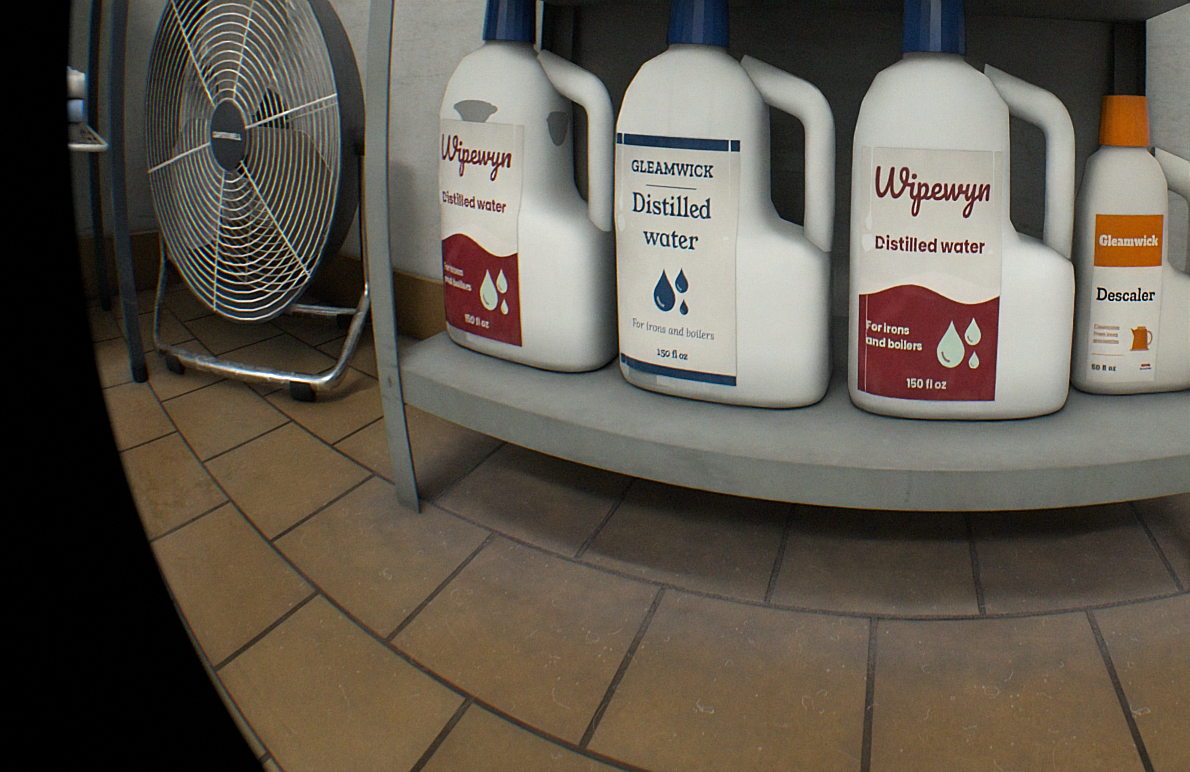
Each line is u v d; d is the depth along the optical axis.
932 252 0.553
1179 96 0.894
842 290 0.886
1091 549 0.576
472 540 0.460
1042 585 0.526
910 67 0.584
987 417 0.552
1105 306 0.600
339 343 0.744
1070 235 0.613
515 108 0.566
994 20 0.897
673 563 0.521
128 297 0.272
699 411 0.535
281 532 0.309
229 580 0.195
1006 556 0.575
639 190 0.555
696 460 0.470
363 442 0.530
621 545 0.529
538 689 0.323
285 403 0.509
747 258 0.554
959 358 0.550
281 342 0.650
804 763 0.322
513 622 0.380
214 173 0.528
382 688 0.240
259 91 0.604
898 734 0.355
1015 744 0.342
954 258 0.553
